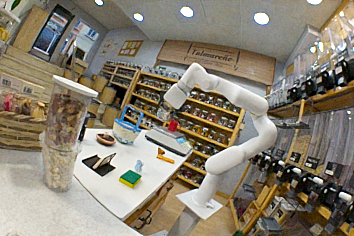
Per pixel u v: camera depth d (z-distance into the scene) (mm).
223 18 1665
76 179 268
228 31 1911
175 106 650
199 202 558
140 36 3637
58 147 226
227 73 2233
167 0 1659
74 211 161
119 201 280
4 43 575
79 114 220
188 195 635
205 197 556
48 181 169
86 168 346
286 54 1648
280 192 863
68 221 125
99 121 2399
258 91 2043
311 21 794
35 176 162
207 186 570
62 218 122
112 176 385
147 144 946
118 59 3778
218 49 2396
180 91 598
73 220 136
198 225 1016
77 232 114
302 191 470
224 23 1766
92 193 255
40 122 243
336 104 517
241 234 726
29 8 850
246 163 1853
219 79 609
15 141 162
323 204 246
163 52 2918
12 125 153
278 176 703
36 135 236
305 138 728
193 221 520
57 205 143
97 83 2738
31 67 1255
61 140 191
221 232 923
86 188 260
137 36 3702
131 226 440
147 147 878
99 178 336
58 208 138
